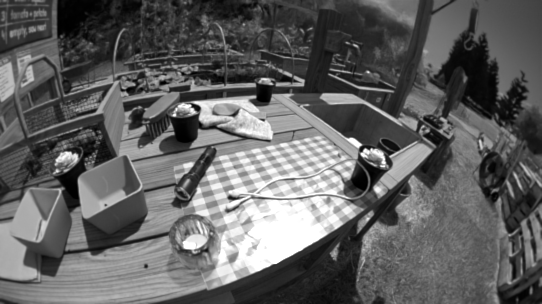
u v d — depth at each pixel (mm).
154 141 427
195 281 197
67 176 196
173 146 424
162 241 232
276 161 435
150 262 200
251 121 525
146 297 157
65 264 130
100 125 281
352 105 952
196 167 338
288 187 371
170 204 291
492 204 1503
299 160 451
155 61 2942
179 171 358
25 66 117
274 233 281
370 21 9398
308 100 844
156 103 463
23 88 325
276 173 401
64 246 149
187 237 227
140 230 235
